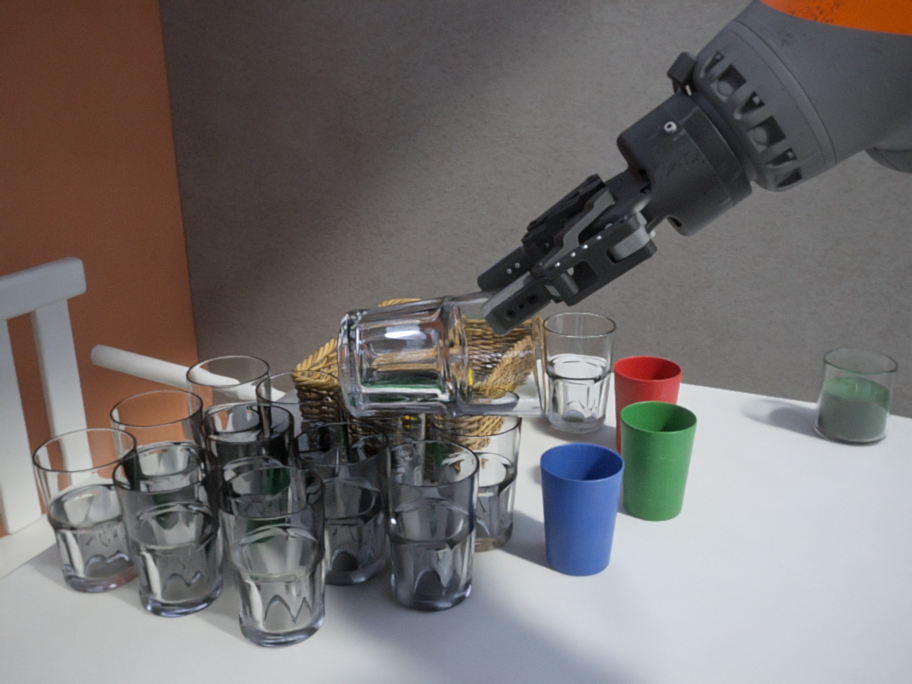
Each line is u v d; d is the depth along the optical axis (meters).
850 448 1.100
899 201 1.486
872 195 1.499
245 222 2.004
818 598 0.835
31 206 1.703
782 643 0.779
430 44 1.713
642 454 0.928
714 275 1.640
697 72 0.555
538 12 1.617
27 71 1.656
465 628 0.801
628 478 0.953
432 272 1.862
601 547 0.860
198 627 0.805
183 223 2.073
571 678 0.742
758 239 1.591
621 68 1.592
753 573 0.871
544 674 0.747
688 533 0.935
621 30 1.572
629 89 1.598
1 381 1.429
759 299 1.622
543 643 0.782
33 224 1.712
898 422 1.162
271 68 1.861
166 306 2.062
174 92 1.971
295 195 1.932
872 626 0.798
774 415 1.184
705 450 1.098
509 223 1.763
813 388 1.634
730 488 1.016
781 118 0.526
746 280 1.621
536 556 0.900
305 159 1.896
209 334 2.144
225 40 1.882
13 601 0.842
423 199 1.819
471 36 1.678
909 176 1.469
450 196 1.794
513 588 0.853
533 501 0.995
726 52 0.541
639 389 1.037
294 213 1.947
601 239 0.530
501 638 0.788
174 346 2.104
